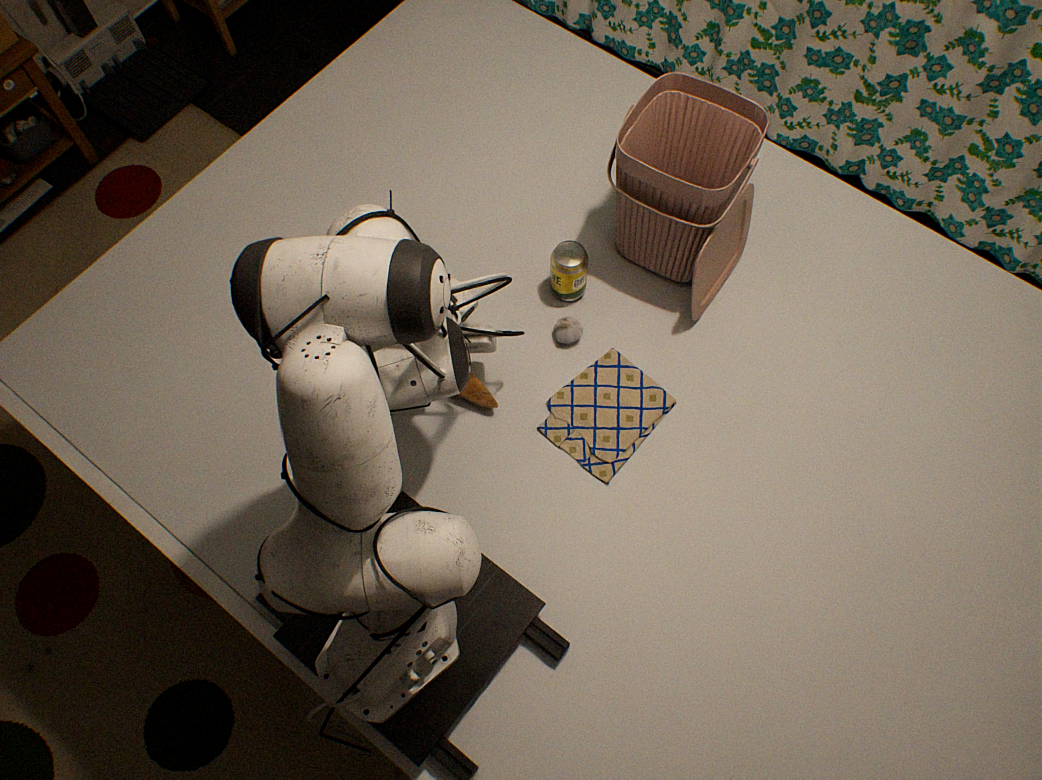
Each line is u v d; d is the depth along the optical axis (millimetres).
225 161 1740
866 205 1664
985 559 1365
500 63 1840
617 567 1371
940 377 1503
